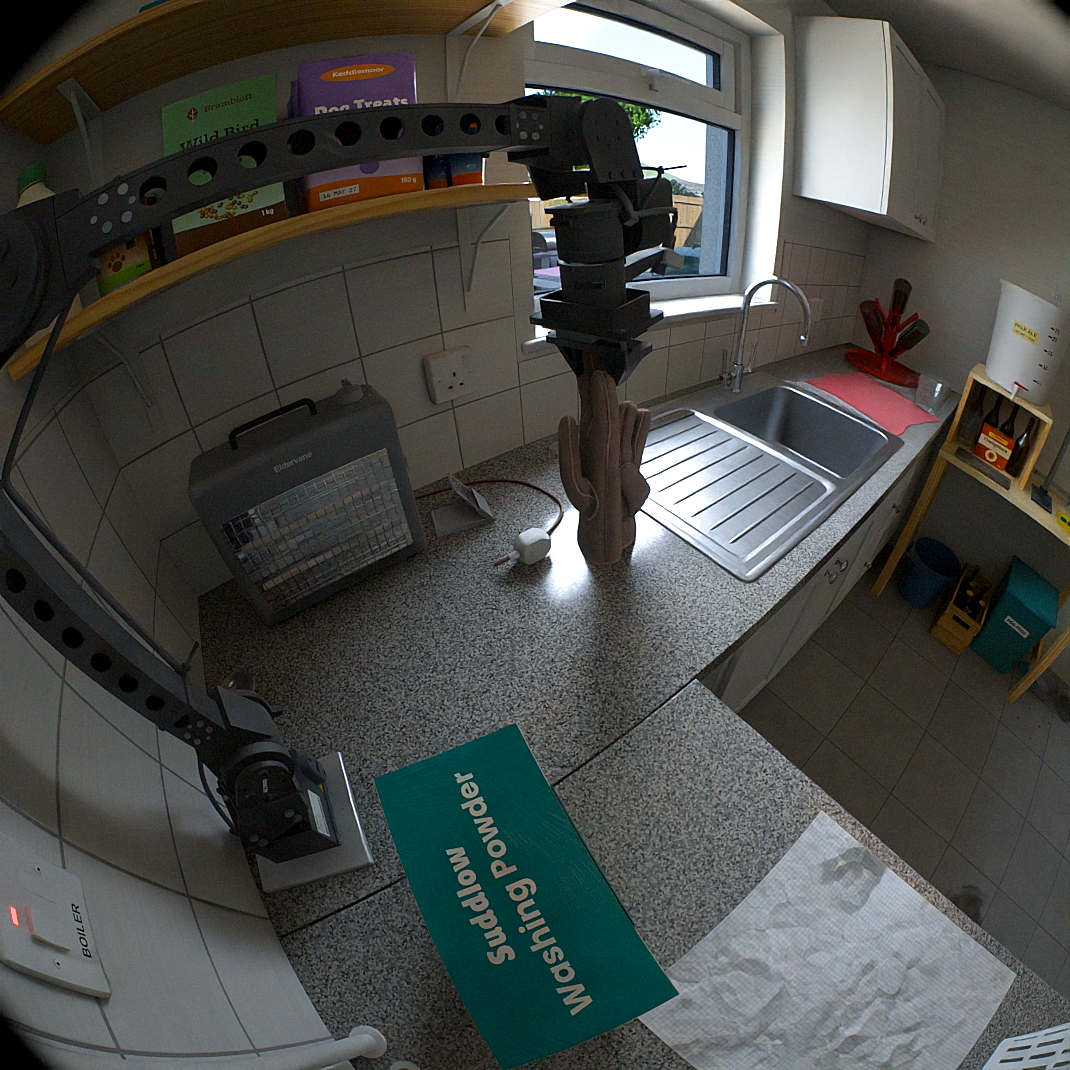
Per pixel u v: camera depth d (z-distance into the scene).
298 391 0.621
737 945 0.314
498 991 0.153
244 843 0.315
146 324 0.399
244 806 0.281
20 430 0.114
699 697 0.535
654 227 0.335
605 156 0.255
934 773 1.169
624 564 0.710
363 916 0.337
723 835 0.406
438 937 0.174
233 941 0.227
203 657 0.568
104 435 0.421
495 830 0.222
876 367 1.503
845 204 0.908
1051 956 0.424
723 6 0.511
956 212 1.014
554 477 0.890
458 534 0.771
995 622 1.380
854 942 0.288
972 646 1.521
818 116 0.774
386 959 0.305
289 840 0.335
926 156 0.809
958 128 0.742
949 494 1.670
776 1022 0.241
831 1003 0.242
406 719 0.518
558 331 0.384
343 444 0.540
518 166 0.609
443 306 0.697
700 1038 0.242
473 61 0.429
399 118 0.164
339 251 0.538
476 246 0.617
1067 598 1.190
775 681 1.539
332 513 0.581
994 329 1.040
